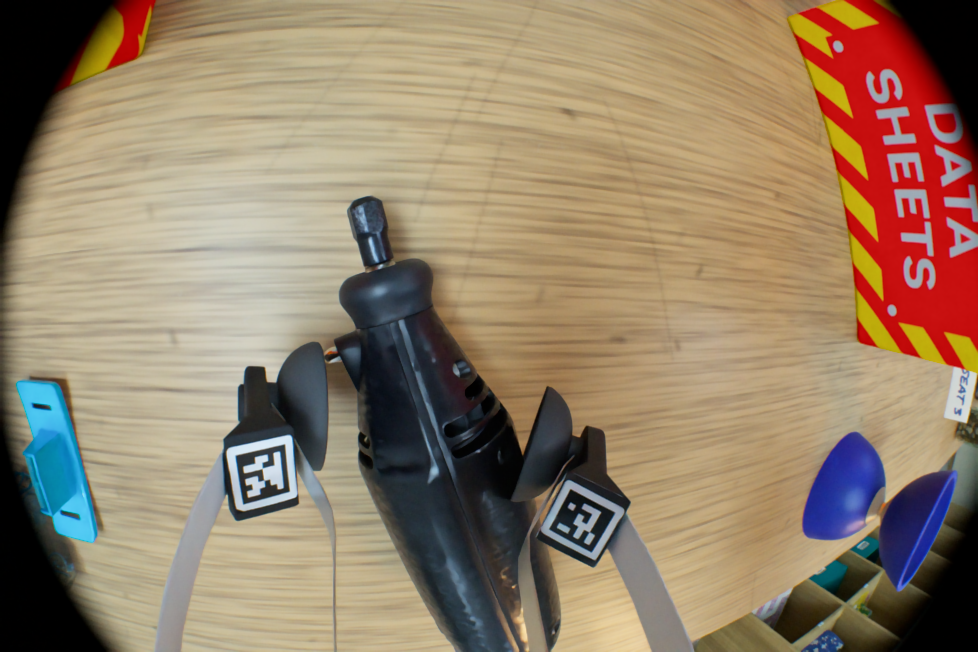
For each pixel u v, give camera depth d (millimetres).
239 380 164
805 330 258
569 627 236
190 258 151
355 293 135
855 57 187
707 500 251
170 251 147
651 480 233
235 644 175
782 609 1411
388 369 139
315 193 163
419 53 165
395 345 139
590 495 116
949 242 175
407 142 170
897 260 225
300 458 106
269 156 155
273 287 164
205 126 143
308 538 182
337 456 181
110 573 148
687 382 229
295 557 181
